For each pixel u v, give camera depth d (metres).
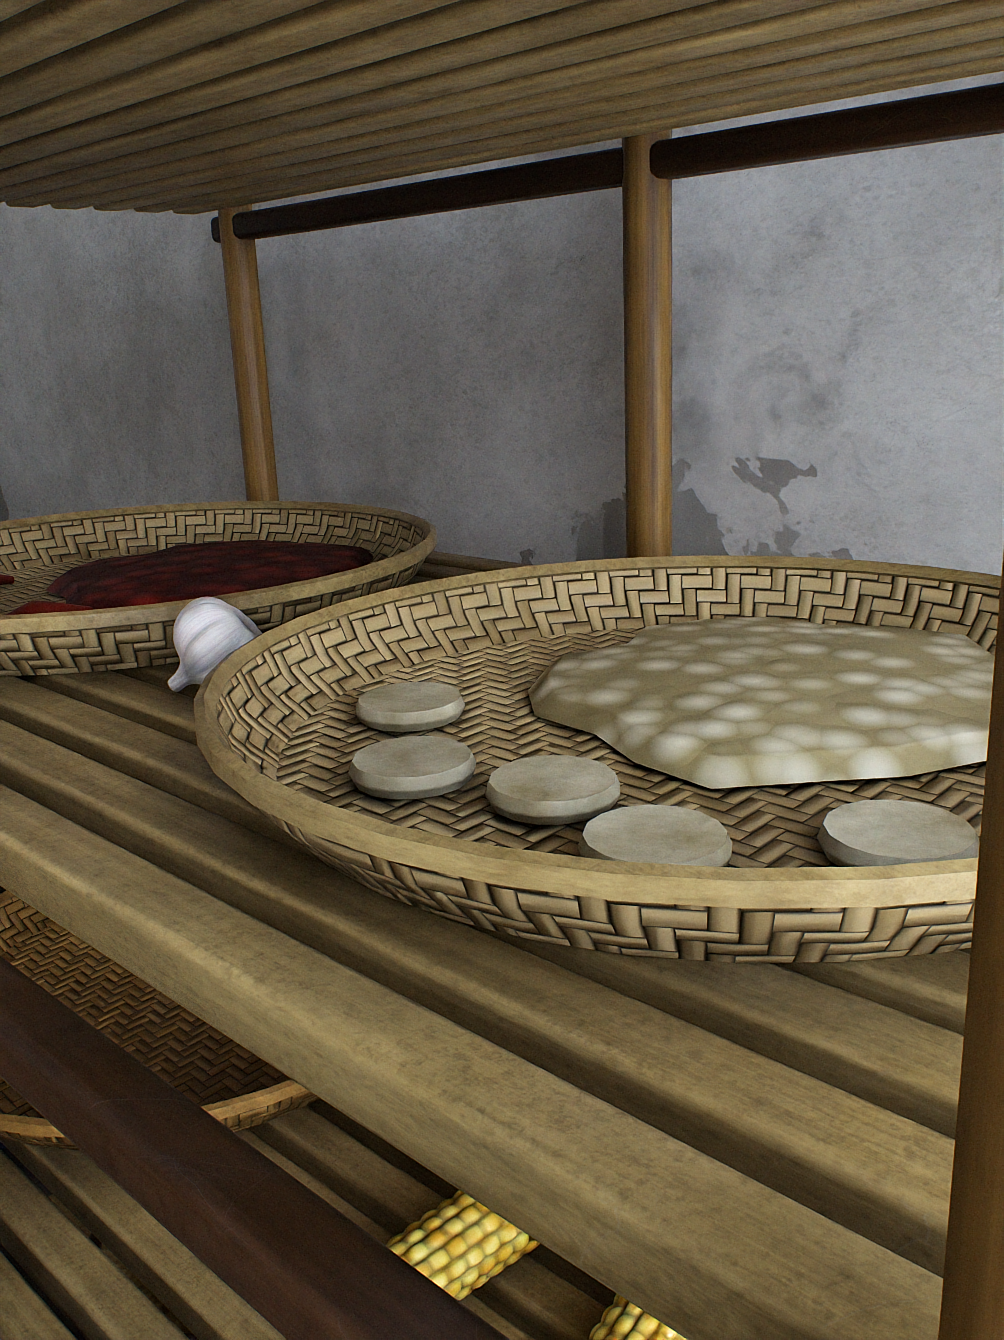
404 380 1.105
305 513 1.018
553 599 0.702
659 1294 0.242
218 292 1.277
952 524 0.773
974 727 0.474
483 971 0.337
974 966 0.129
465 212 1.004
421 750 0.476
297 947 0.354
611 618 0.701
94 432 1.538
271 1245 0.274
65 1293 0.649
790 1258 0.229
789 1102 0.275
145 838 0.448
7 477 1.752
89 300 1.470
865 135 0.680
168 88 0.559
